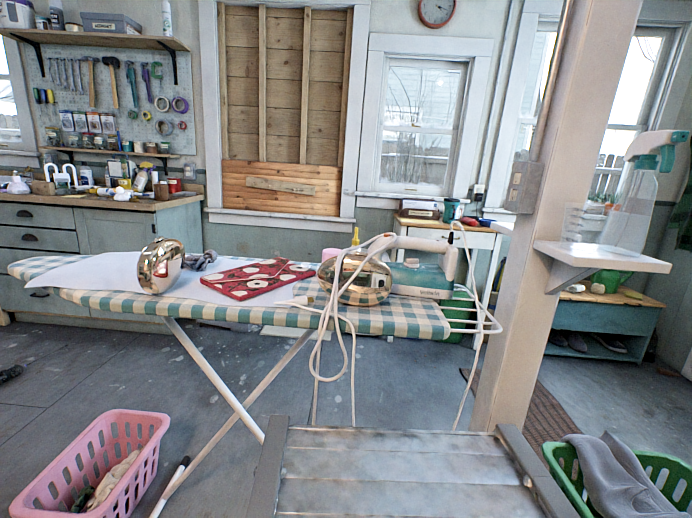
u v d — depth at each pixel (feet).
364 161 7.424
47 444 4.304
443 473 1.556
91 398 5.142
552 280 2.386
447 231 6.566
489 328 7.460
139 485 3.606
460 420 5.196
